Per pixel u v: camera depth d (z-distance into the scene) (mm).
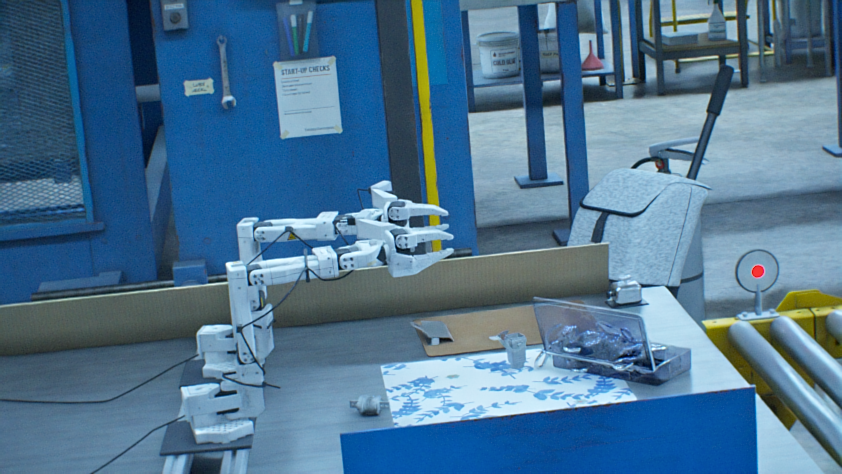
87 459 2691
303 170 5880
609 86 10702
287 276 2606
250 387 2644
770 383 2843
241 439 2621
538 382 2872
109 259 6166
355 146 5879
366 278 3270
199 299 3249
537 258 3293
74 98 5991
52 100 5997
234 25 5746
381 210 2873
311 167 5880
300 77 5807
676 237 4673
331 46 5795
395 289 3289
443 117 5887
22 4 6547
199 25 5735
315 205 5911
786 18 10553
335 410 2825
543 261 3298
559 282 3326
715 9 10337
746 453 2316
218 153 5838
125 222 6142
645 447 2299
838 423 2577
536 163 8241
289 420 2796
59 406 2948
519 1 6942
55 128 6022
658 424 2293
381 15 5393
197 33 5740
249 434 2640
